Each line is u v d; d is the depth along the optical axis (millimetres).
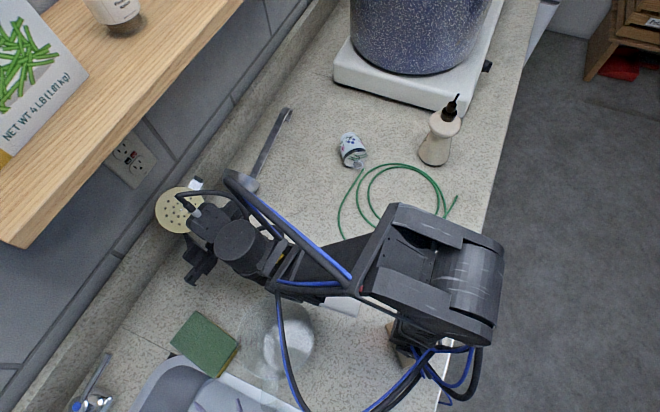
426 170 821
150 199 661
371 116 902
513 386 1385
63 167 291
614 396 1361
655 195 1765
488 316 278
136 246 652
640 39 1842
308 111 915
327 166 833
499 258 302
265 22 817
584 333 1470
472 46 828
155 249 692
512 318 1505
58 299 547
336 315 672
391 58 803
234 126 805
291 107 923
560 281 1574
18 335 504
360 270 283
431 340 451
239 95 820
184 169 725
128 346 655
